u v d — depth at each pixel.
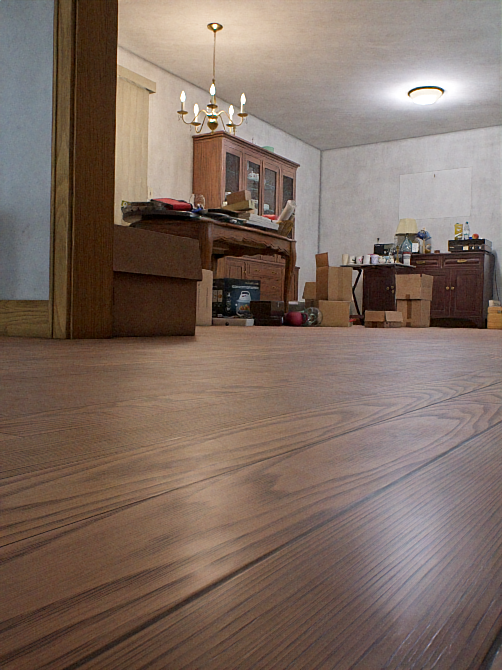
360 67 5.866
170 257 1.817
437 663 0.108
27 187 1.524
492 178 7.519
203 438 0.304
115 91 1.536
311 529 0.176
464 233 7.315
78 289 1.451
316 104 6.904
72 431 0.314
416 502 0.205
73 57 1.425
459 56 5.571
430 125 7.543
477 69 5.847
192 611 0.125
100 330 1.512
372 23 4.993
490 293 7.449
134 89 5.562
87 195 1.465
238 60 5.774
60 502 0.195
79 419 0.350
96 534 0.168
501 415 0.405
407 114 7.163
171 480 0.225
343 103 6.851
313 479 0.231
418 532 0.176
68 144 1.423
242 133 7.170
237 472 0.239
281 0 4.667
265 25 5.071
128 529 0.172
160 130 6.018
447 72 5.934
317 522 0.182
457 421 0.375
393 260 7.291
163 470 0.239
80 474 0.230
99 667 0.105
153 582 0.138
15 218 1.551
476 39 5.230
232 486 0.219
